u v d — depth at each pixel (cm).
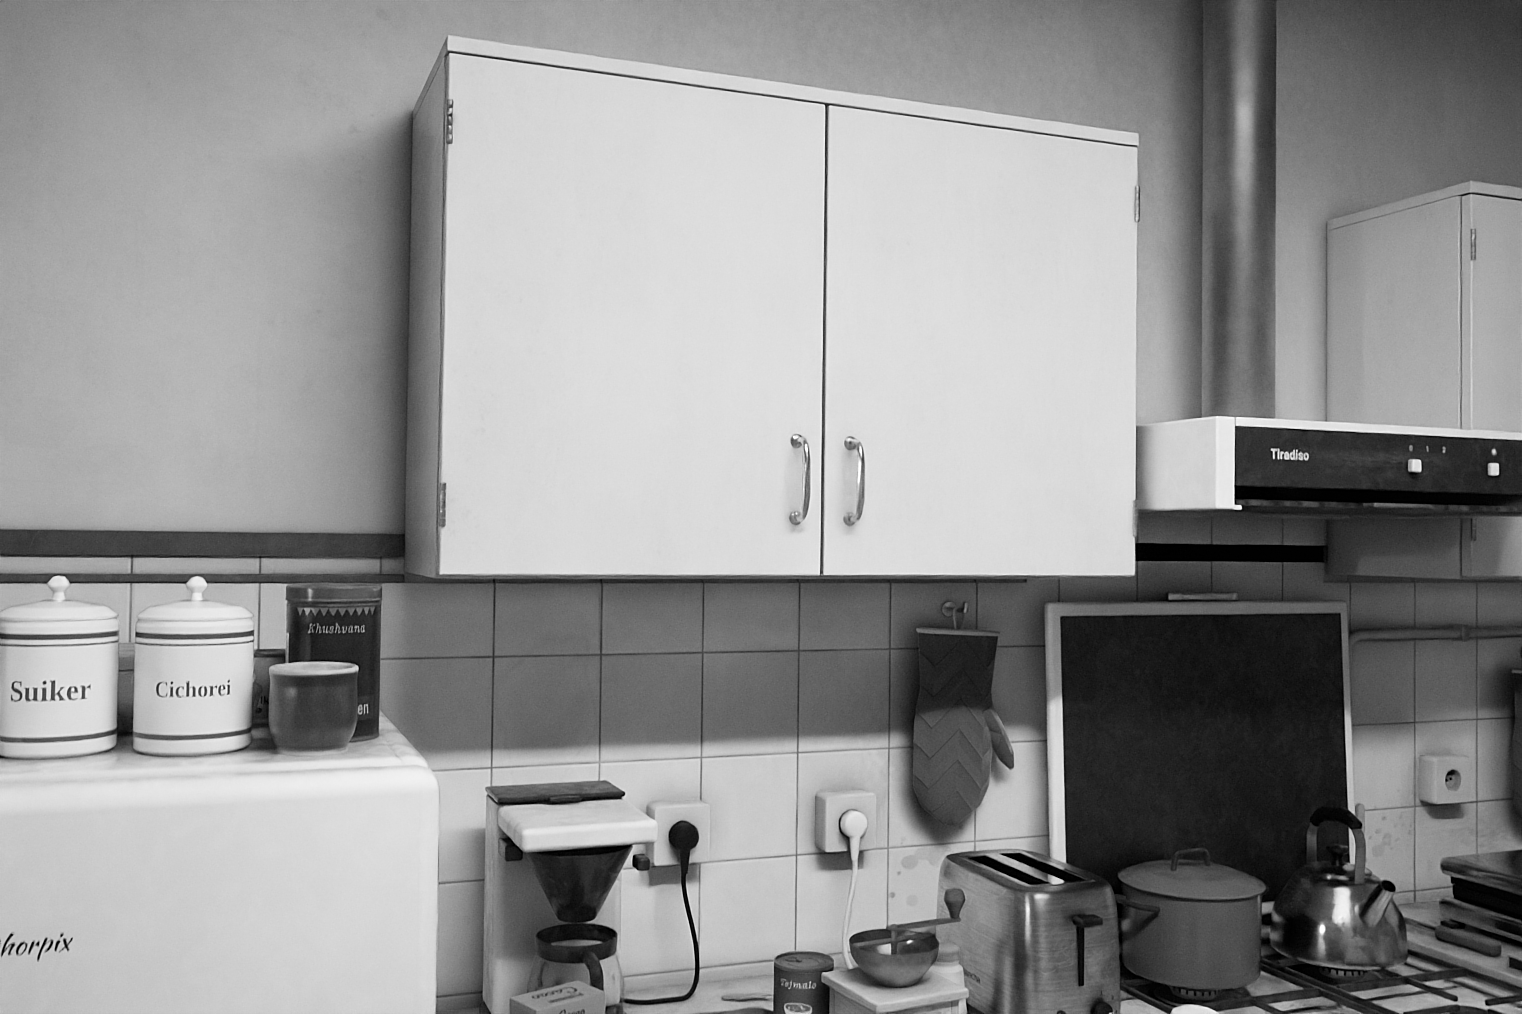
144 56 173.6
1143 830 216.2
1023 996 174.6
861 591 208.0
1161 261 230.0
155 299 173.5
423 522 167.4
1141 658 218.3
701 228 168.4
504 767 187.8
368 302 183.0
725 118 169.8
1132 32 228.7
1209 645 223.4
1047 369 186.1
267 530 177.8
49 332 169.1
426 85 173.1
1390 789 245.2
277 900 122.5
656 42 198.4
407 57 185.5
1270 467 180.9
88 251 170.8
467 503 157.4
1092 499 188.4
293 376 179.4
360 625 143.1
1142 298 228.4
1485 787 253.5
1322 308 242.4
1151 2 230.3
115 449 171.5
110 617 134.4
